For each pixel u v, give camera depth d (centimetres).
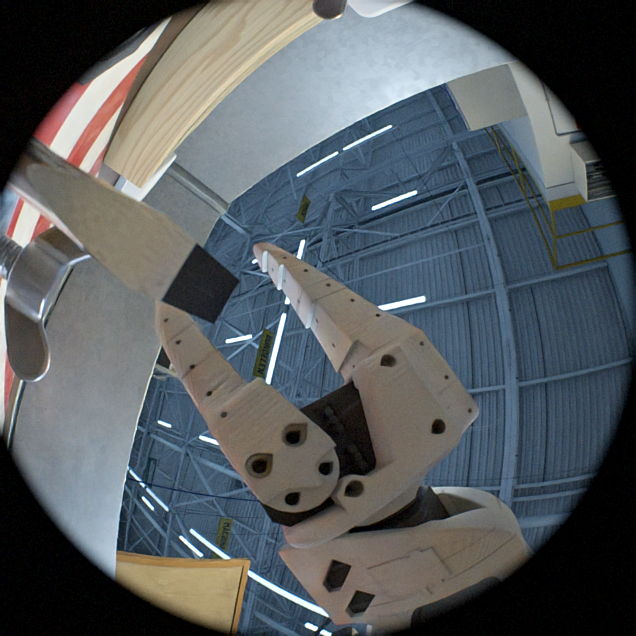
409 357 7.4
